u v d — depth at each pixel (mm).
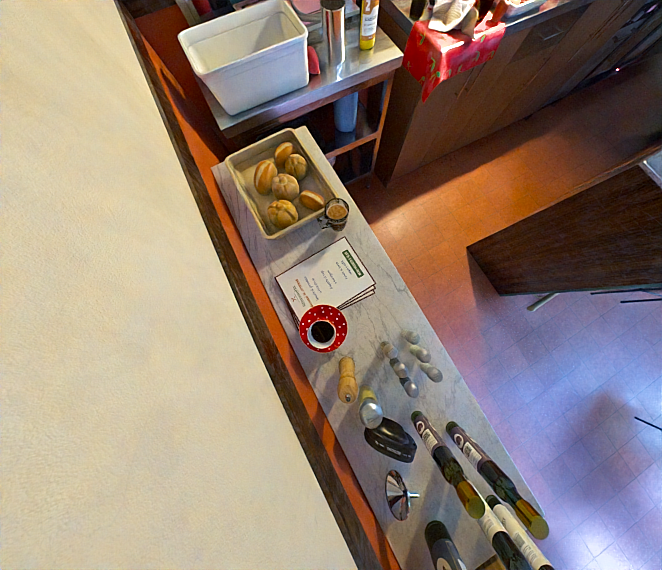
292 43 534
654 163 584
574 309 1375
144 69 433
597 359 1303
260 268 492
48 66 193
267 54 533
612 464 1173
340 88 707
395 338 457
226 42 595
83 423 100
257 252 501
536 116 1740
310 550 195
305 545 193
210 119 883
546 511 1125
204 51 589
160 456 123
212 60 614
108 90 272
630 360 1301
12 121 138
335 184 542
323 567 199
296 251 502
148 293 176
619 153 1658
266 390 273
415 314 469
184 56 670
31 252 114
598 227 734
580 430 1214
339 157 1382
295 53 564
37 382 93
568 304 1382
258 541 152
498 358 1308
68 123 183
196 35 554
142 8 540
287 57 563
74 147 176
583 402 1248
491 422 1227
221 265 336
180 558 107
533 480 1158
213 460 154
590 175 1609
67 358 107
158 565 98
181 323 194
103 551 86
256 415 228
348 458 406
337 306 464
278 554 162
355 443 412
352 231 513
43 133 155
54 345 104
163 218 250
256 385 258
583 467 1171
